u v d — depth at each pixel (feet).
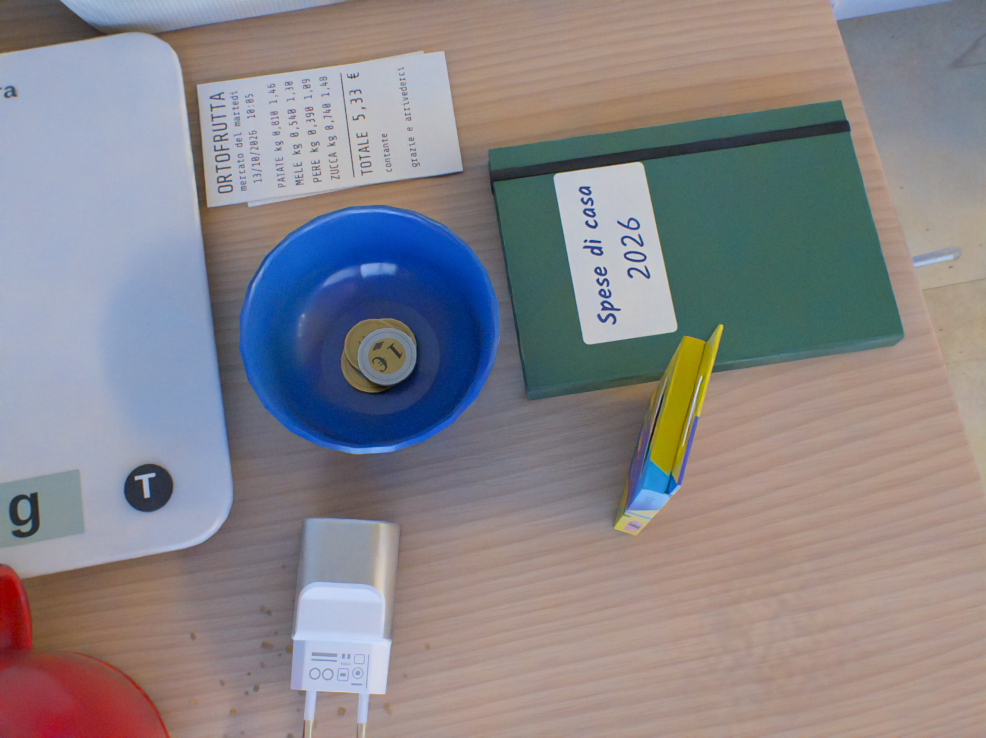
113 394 1.401
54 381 1.406
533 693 1.354
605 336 1.441
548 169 1.507
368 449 1.284
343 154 1.552
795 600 1.385
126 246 1.458
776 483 1.426
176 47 1.609
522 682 1.358
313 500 1.422
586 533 1.409
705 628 1.375
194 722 1.345
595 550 1.403
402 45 1.609
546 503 1.420
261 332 1.367
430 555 1.401
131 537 1.350
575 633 1.374
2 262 1.452
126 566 1.399
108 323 1.428
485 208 1.536
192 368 1.410
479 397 1.459
